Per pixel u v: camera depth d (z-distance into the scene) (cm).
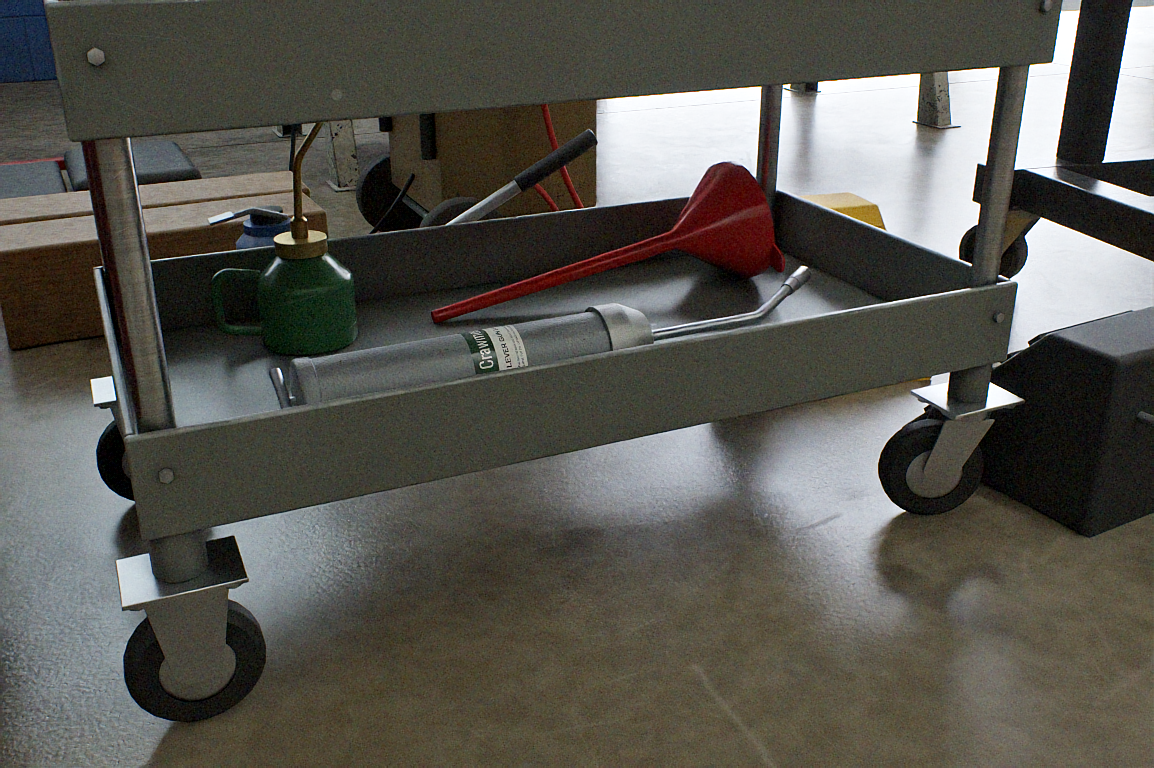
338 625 95.6
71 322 155.1
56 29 63.2
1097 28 161.3
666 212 130.4
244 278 104.0
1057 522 110.8
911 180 241.7
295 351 104.7
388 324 112.4
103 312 95.4
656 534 109.0
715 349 90.5
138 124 66.7
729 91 349.7
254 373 101.0
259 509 78.9
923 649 92.3
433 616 96.7
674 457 123.8
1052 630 94.7
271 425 77.0
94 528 110.3
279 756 81.1
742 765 80.1
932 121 296.9
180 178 197.7
